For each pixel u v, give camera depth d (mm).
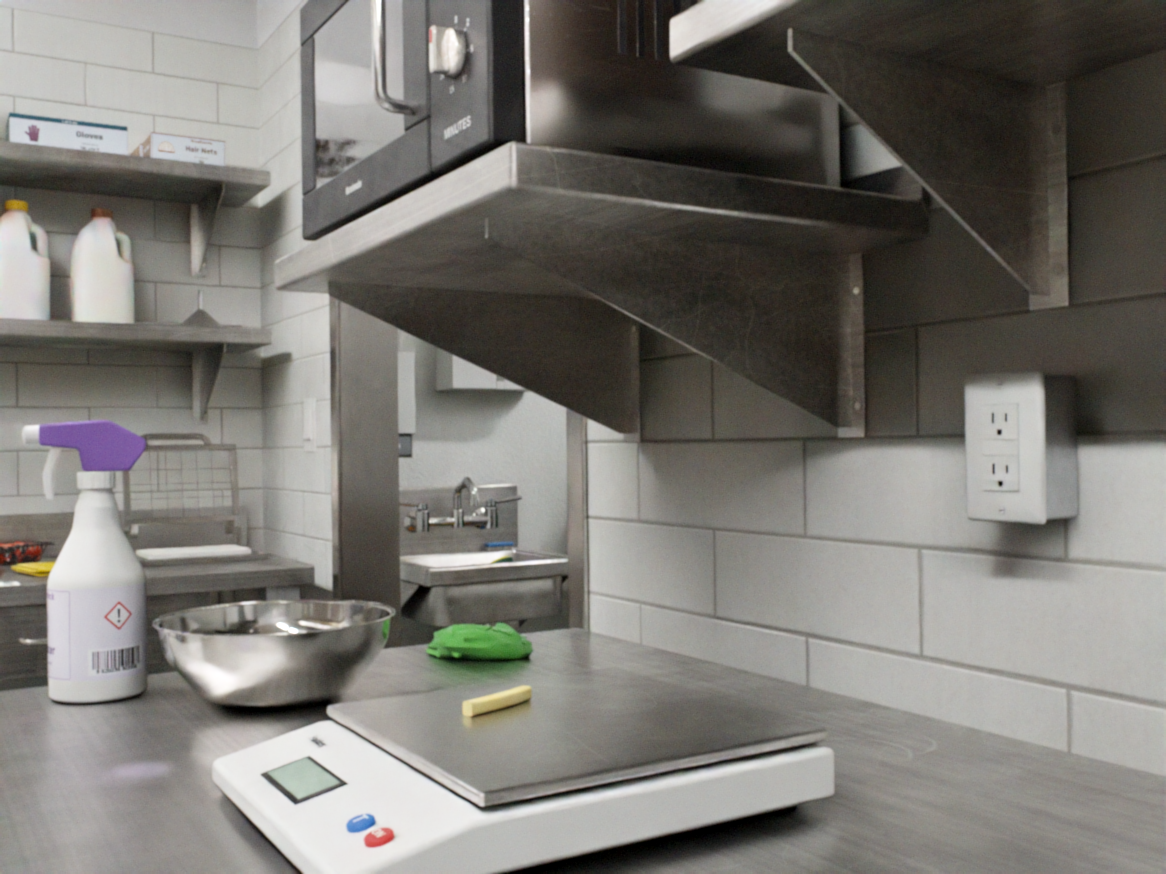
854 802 744
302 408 2565
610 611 1468
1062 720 901
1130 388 849
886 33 779
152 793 783
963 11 741
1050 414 869
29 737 942
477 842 596
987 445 898
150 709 1039
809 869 628
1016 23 764
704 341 1000
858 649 1091
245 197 2699
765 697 1055
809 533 1148
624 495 1438
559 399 1362
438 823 601
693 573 1315
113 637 1071
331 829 620
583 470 1511
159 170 2459
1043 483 859
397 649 1332
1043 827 691
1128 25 770
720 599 1273
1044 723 915
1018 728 936
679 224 928
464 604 2732
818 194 940
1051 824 696
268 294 2789
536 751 684
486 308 1313
